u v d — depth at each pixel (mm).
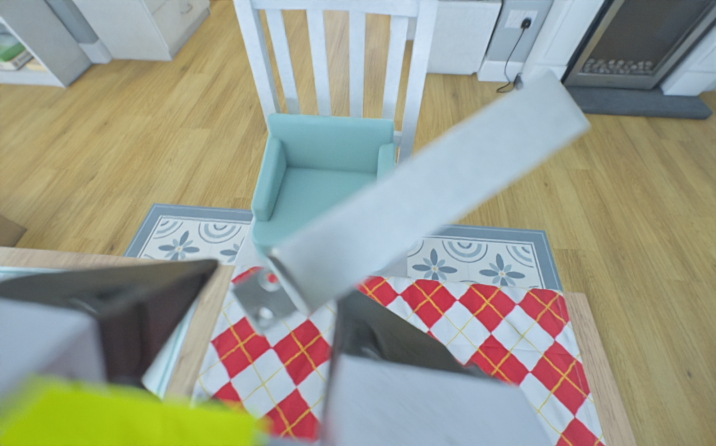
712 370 985
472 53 1830
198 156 1546
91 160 1532
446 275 1173
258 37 633
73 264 389
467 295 362
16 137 1631
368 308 102
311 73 1974
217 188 1425
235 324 344
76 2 1801
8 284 66
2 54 1766
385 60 2062
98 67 2022
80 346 57
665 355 1011
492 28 1705
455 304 357
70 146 1590
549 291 366
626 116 1718
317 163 746
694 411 922
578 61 1677
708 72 1631
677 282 1156
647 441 881
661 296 1125
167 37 1977
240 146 1587
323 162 742
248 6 589
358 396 56
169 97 1831
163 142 1606
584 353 328
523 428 58
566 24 1497
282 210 687
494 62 1828
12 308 56
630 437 286
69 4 1794
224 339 335
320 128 678
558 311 352
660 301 1114
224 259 1214
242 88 1881
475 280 1161
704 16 1459
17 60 1835
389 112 755
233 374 316
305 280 96
